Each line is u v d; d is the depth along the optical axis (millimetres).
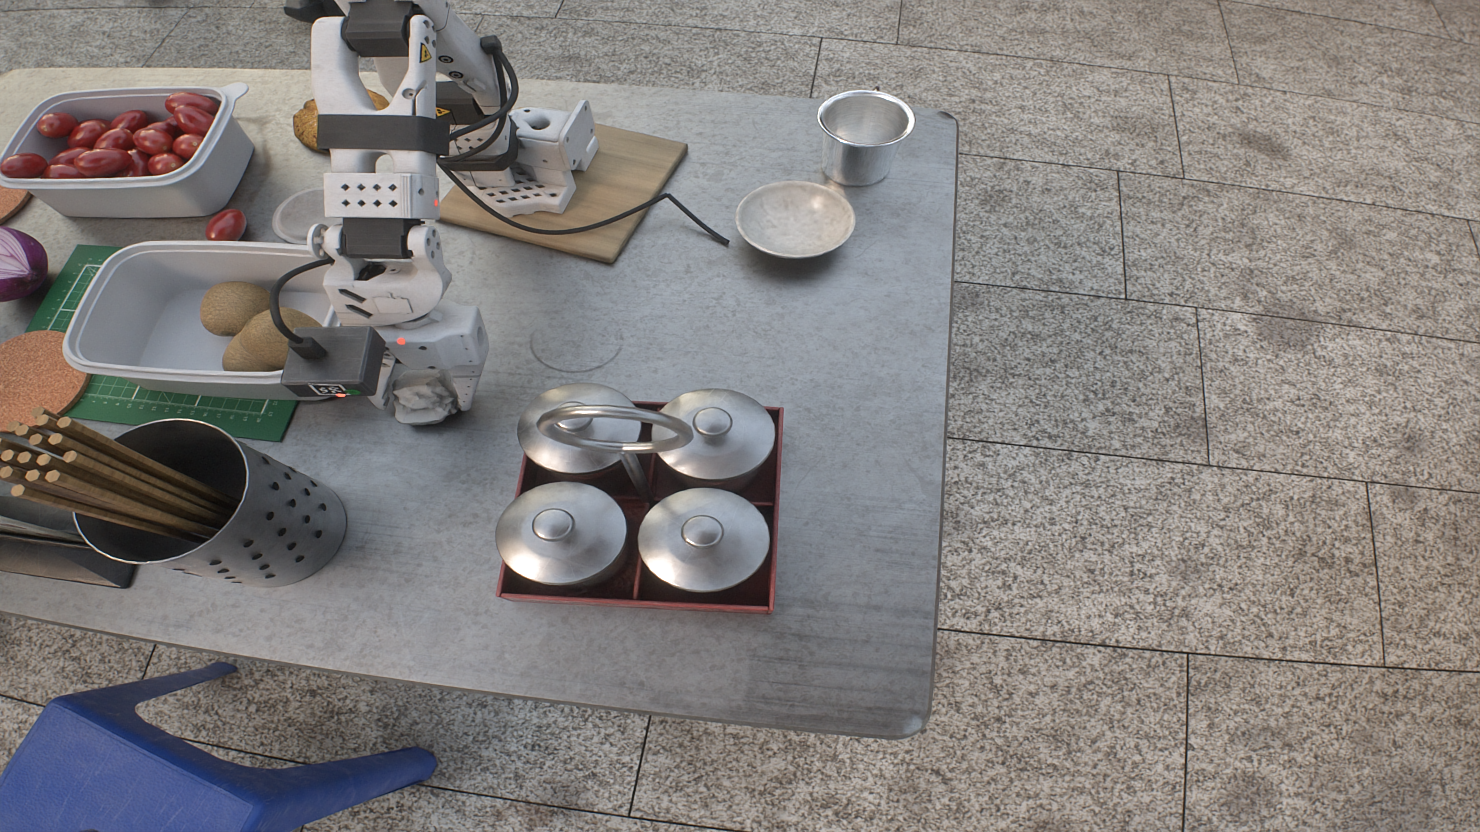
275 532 453
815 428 567
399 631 504
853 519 538
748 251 636
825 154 645
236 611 508
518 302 615
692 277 625
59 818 629
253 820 638
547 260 633
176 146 609
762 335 602
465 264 631
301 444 562
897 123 637
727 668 495
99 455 346
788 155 681
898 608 511
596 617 509
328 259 470
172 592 513
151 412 570
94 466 335
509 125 575
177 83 730
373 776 806
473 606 512
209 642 499
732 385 583
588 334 602
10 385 573
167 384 554
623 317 609
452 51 467
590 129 615
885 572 522
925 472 553
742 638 503
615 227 636
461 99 529
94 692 722
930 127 696
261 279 599
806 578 520
